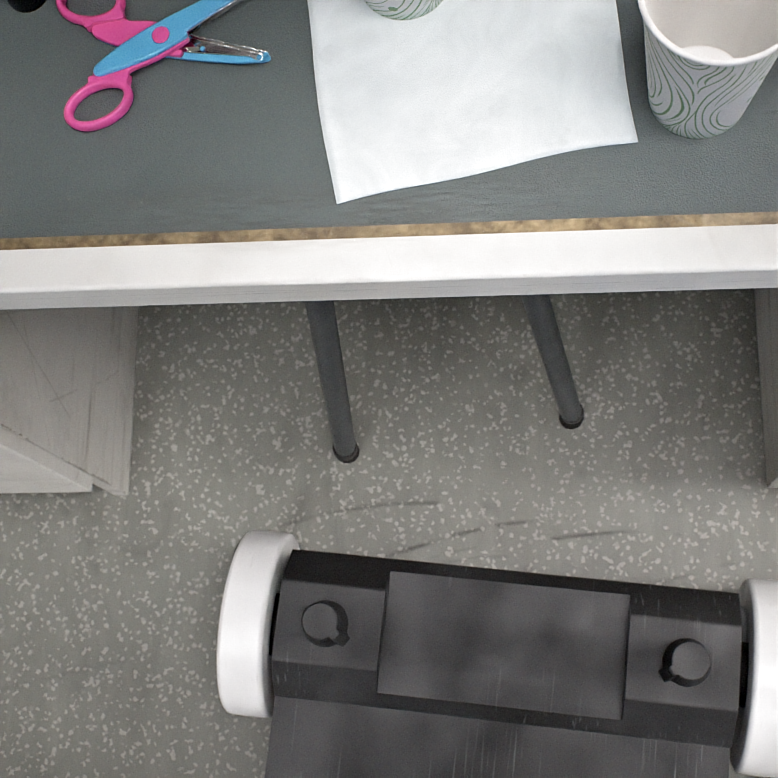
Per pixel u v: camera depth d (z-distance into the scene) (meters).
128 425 1.602
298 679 1.325
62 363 1.382
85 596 1.572
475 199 0.720
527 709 1.296
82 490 1.461
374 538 1.549
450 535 1.540
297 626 1.321
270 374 1.614
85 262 0.738
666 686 1.266
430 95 0.739
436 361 1.594
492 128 0.729
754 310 1.564
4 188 0.755
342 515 1.560
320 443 1.585
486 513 1.541
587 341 1.578
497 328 1.595
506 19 0.745
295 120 0.745
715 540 1.503
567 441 1.551
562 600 1.318
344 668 1.307
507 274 0.708
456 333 1.600
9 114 0.767
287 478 1.579
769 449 1.490
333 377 1.309
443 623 1.326
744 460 1.522
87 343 1.461
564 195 0.715
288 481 1.578
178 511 1.584
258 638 1.338
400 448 1.572
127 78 0.753
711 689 1.261
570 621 1.312
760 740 1.279
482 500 1.545
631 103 0.724
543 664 1.305
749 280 0.710
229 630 1.342
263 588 1.352
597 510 1.527
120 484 1.567
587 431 1.551
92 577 1.576
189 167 0.745
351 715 1.335
